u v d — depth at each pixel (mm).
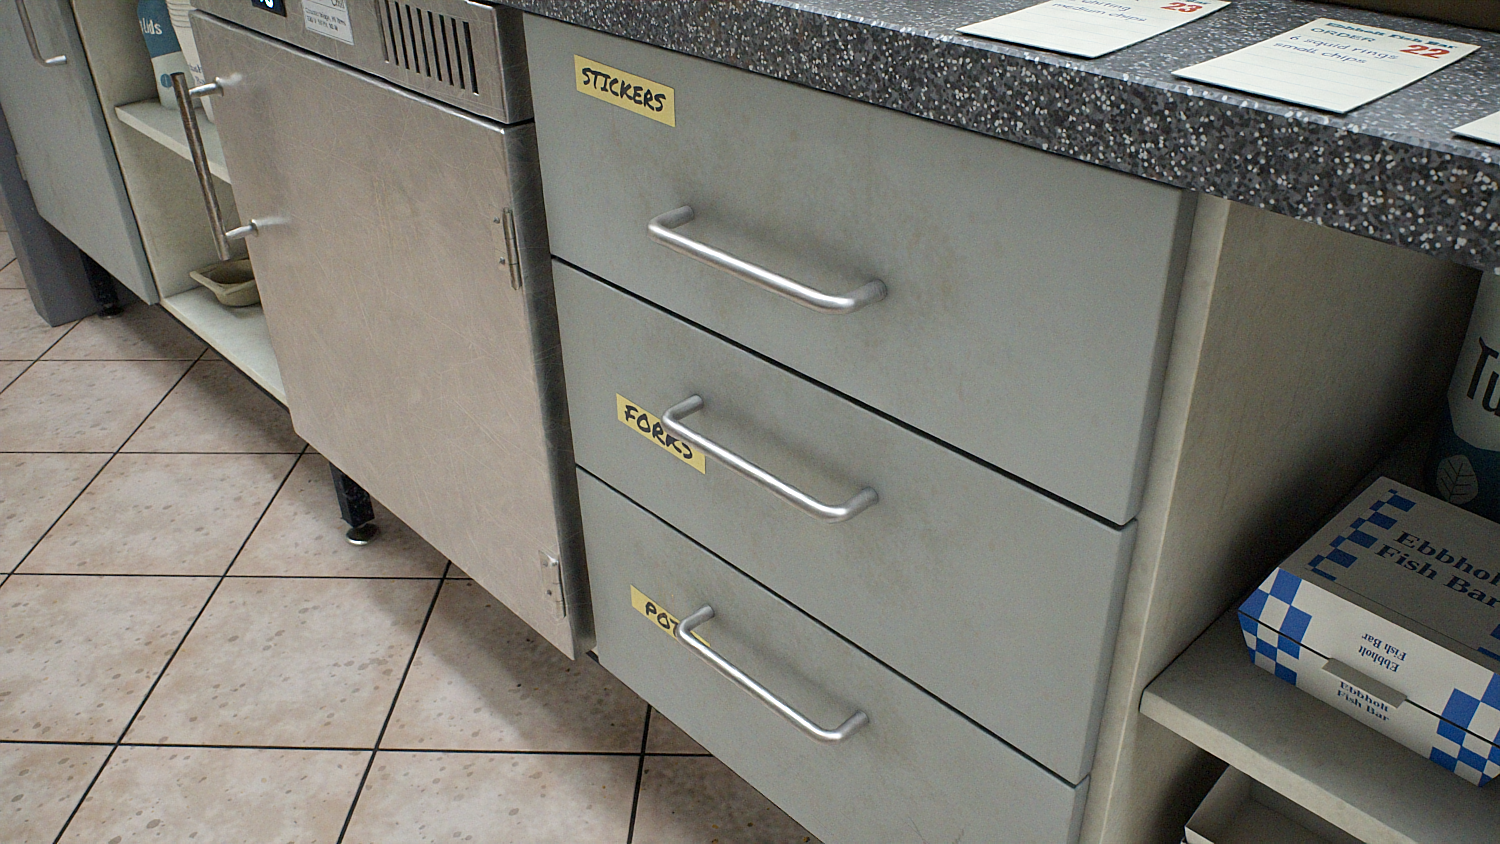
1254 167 469
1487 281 769
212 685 1448
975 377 638
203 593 1596
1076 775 700
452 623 1535
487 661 1474
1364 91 465
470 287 988
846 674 834
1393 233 440
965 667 736
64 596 1597
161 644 1512
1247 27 557
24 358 2177
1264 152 464
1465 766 609
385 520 1728
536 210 906
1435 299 809
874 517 745
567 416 1007
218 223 1275
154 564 1652
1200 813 778
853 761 870
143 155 1736
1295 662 661
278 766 1337
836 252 679
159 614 1562
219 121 1266
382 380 1207
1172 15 573
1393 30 548
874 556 760
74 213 1968
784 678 896
